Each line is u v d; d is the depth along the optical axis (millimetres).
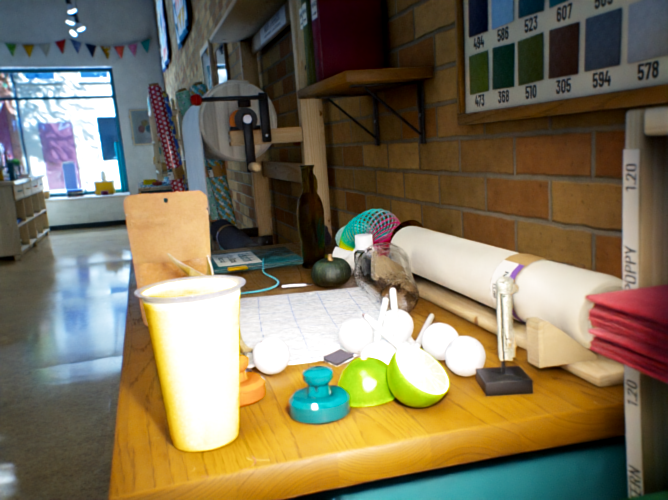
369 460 609
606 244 957
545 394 700
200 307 590
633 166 449
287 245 1849
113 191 12207
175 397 613
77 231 11434
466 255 979
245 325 1030
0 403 3559
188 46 6811
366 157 1909
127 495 561
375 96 1466
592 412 662
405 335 873
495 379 709
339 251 1439
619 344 405
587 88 942
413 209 1615
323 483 601
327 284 1261
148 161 12553
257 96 2131
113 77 12219
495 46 1158
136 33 12218
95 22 12036
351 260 1347
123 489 569
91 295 6096
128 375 855
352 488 653
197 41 5932
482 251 957
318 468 598
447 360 757
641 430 474
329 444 618
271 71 3049
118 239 9998
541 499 708
